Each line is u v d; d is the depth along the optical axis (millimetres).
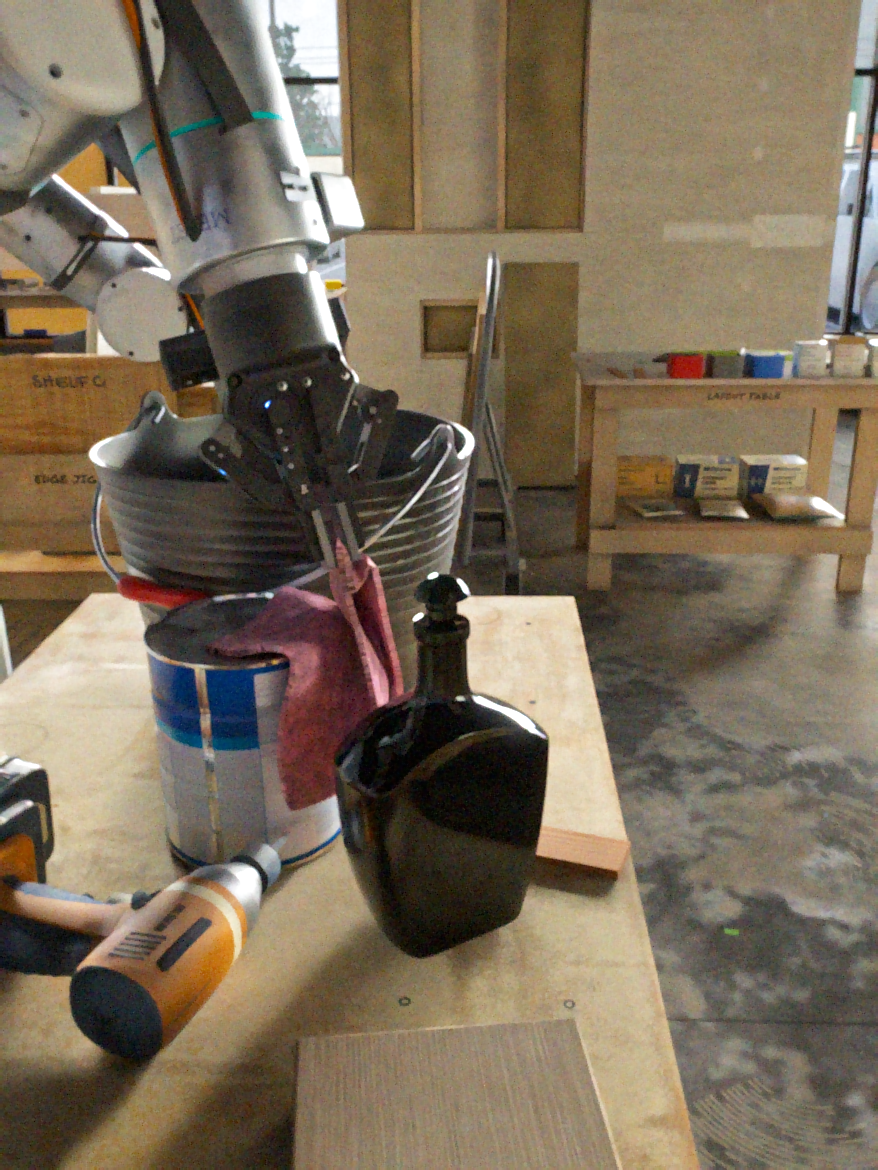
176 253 594
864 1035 1820
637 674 3219
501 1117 466
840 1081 1725
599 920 651
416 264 5194
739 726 2893
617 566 4174
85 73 513
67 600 3873
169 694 667
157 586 835
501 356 5331
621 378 3586
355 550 646
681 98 4886
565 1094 477
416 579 873
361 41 4880
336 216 633
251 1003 586
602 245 5125
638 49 4824
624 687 3133
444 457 825
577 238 5119
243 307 597
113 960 539
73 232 1201
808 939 2058
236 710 657
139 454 993
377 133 5013
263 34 597
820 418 4163
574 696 947
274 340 599
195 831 695
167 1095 526
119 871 704
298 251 616
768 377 3565
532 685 969
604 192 5042
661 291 5188
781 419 5379
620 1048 552
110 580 3671
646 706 3014
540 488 5325
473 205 5189
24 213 1184
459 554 3345
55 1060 549
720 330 5240
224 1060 547
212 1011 581
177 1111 517
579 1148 450
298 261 618
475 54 4957
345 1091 480
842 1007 1883
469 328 5344
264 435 626
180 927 566
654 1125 506
